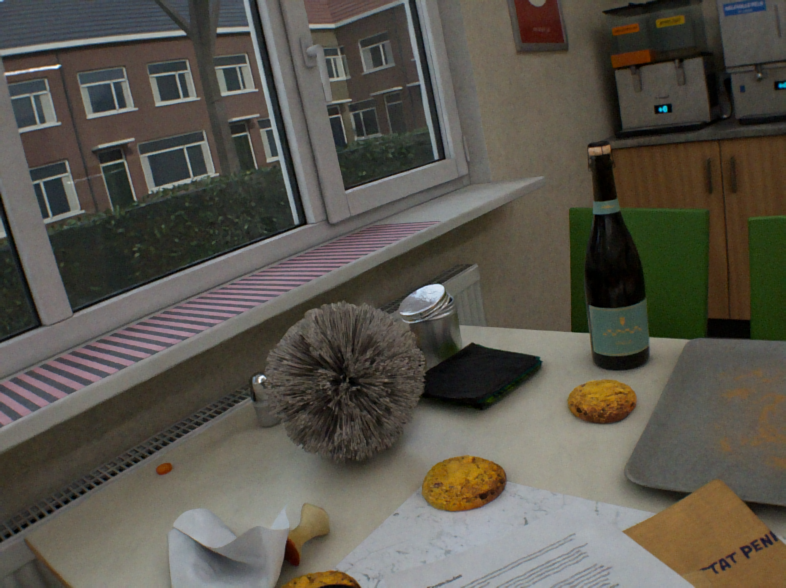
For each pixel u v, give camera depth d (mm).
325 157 1374
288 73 1306
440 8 1742
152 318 1036
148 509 730
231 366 1129
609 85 2687
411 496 658
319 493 701
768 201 2095
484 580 507
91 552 655
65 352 942
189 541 595
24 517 773
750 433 609
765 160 2052
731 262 2264
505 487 637
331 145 1388
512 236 1960
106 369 802
